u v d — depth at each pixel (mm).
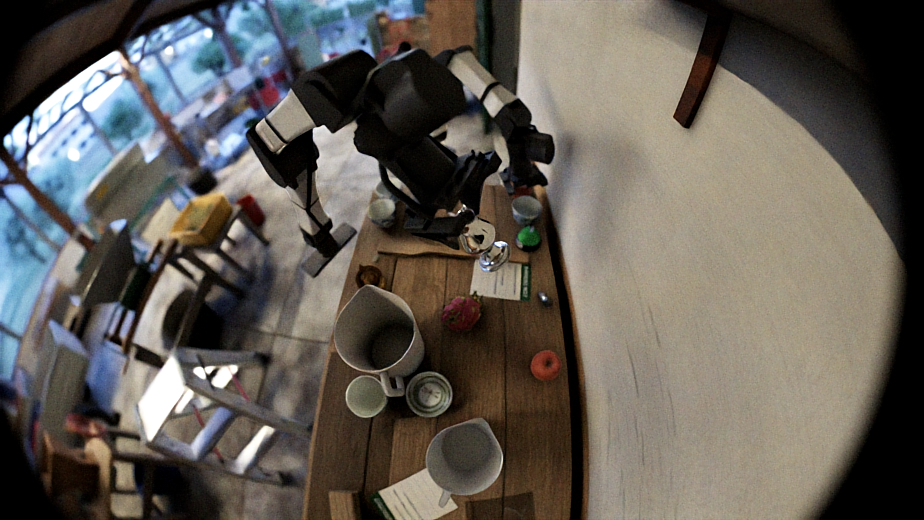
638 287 309
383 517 328
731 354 132
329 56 5900
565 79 519
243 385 1249
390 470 393
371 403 473
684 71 168
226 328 1500
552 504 317
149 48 2063
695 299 193
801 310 67
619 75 299
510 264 650
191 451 572
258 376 1289
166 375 586
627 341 324
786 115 68
